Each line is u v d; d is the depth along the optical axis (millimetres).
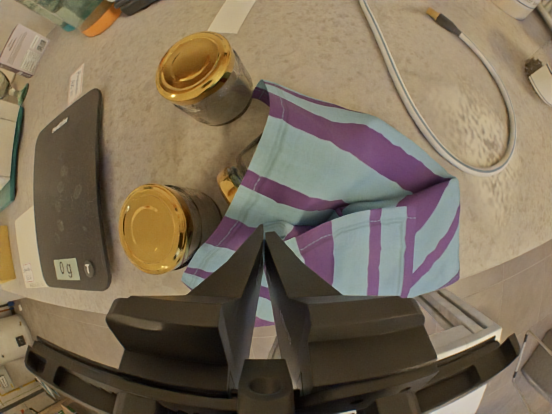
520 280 857
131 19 227
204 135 201
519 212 149
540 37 121
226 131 197
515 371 788
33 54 258
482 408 831
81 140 210
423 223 152
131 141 216
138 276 213
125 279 216
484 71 154
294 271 85
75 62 248
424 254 156
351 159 139
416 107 170
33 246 258
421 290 166
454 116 163
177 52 141
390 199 172
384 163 169
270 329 1114
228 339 57
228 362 54
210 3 205
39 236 229
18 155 280
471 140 160
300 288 76
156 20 218
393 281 164
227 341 56
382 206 160
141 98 215
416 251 158
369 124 153
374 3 174
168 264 139
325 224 139
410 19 168
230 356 58
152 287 210
